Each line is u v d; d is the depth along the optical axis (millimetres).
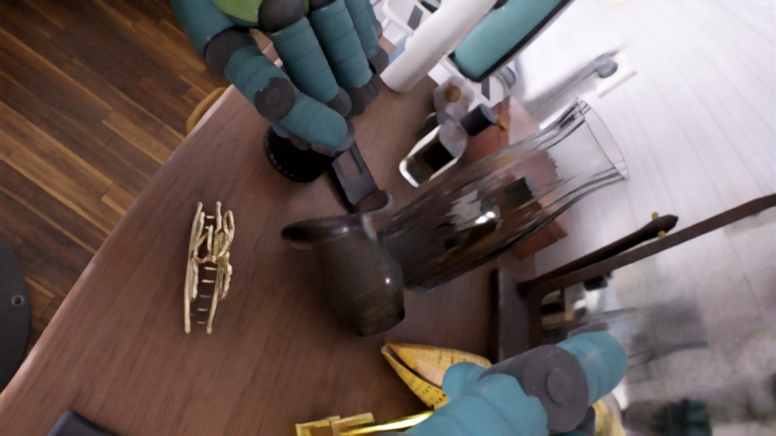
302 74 165
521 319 448
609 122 645
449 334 390
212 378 237
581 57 821
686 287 309
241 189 314
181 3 158
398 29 1806
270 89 155
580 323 368
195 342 241
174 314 240
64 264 914
